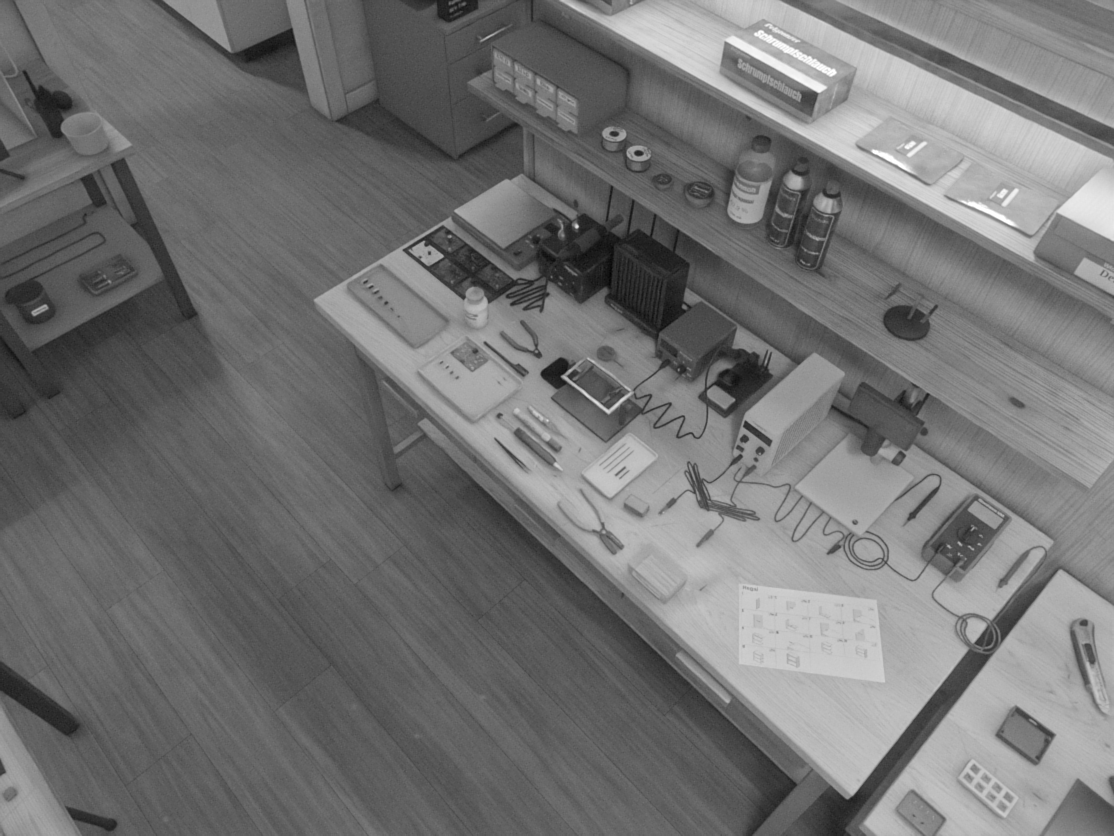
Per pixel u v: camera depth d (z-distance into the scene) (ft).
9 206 8.317
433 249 7.394
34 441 9.671
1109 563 5.641
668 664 8.210
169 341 10.524
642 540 5.811
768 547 5.783
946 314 5.321
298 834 7.352
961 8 4.358
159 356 10.387
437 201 12.018
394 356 6.735
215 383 10.152
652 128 6.387
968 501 5.839
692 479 6.081
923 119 4.850
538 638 8.355
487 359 6.696
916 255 5.388
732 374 6.483
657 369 6.666
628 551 5.763
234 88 13.528
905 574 5.673
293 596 8.601
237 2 13.171
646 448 6.217
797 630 5.445
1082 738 5.267
